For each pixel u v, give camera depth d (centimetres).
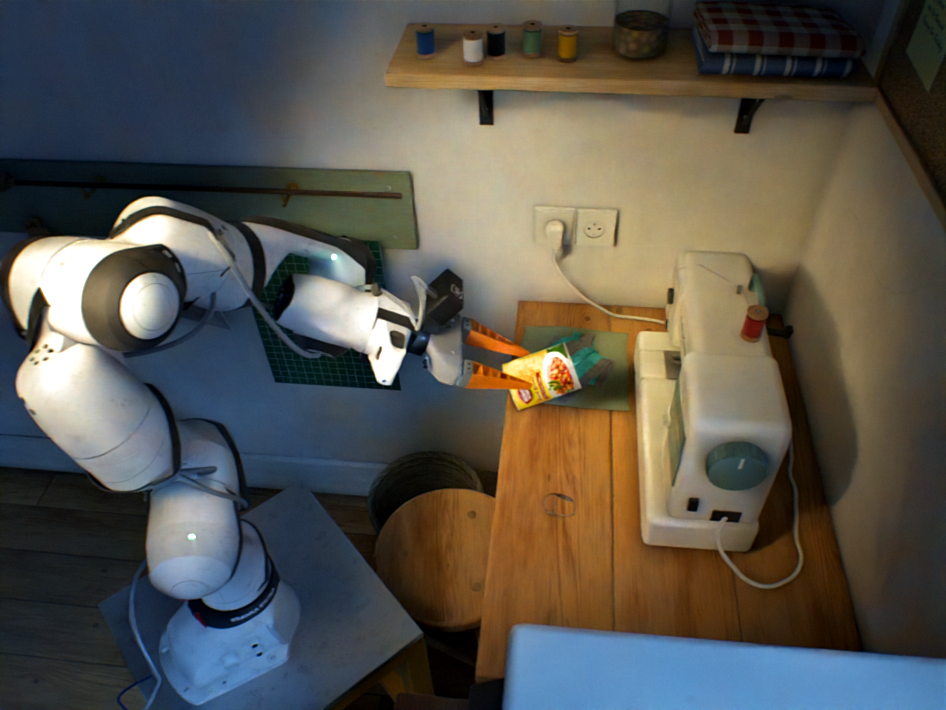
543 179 134.3
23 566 197.3
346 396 182.9
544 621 105.6
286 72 125.0
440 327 111.0
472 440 189.8
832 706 62.2
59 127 137.2
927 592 86.2
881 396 101.8
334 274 111.8
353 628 121.4
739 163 127.9
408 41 111.7
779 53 98.1
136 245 79.5
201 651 111.4
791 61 98.7
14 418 205.1
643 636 67.1
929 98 90.0
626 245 142.5
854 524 108.2
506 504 119.3
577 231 140.1
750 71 99.9
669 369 128.0
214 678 115.1
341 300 103.3
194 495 94.0
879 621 98.0
